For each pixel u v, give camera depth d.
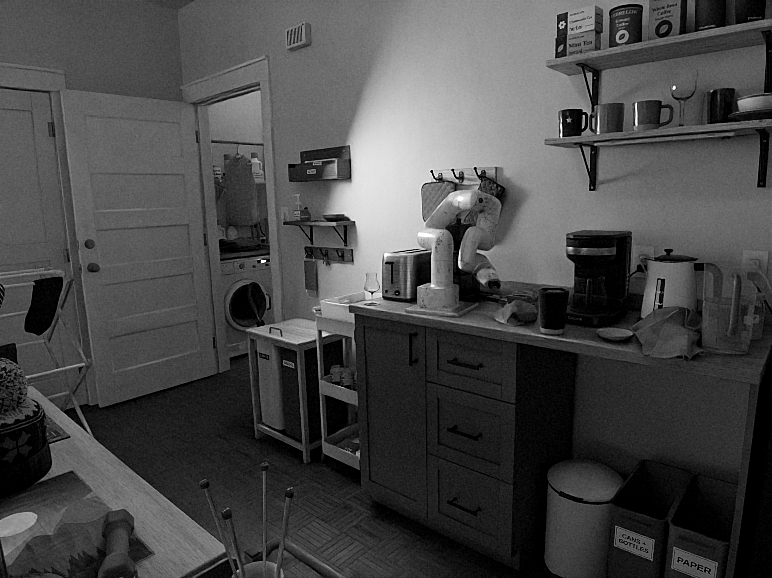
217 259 3.891
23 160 2.986
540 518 1.862
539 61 1.909
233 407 3.303
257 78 3.038
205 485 0.653
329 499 2.251
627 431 1.890
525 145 1.998
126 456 2.673
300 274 3.061
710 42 1.432
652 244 1.741
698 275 1.659
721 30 1.355
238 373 3.965
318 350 2.452
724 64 1.522
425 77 2.263
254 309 2.916
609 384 1.912
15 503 0.972
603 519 1.601
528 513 1.774
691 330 1.319
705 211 1.618
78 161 3.069
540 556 1.843
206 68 3.427
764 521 1.174
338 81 2.622
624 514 1.465
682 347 1.238
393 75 2.380
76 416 3.202
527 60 1.940
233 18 3.146
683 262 1.437
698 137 1.462
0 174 2.906
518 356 1.594
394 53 2.357
